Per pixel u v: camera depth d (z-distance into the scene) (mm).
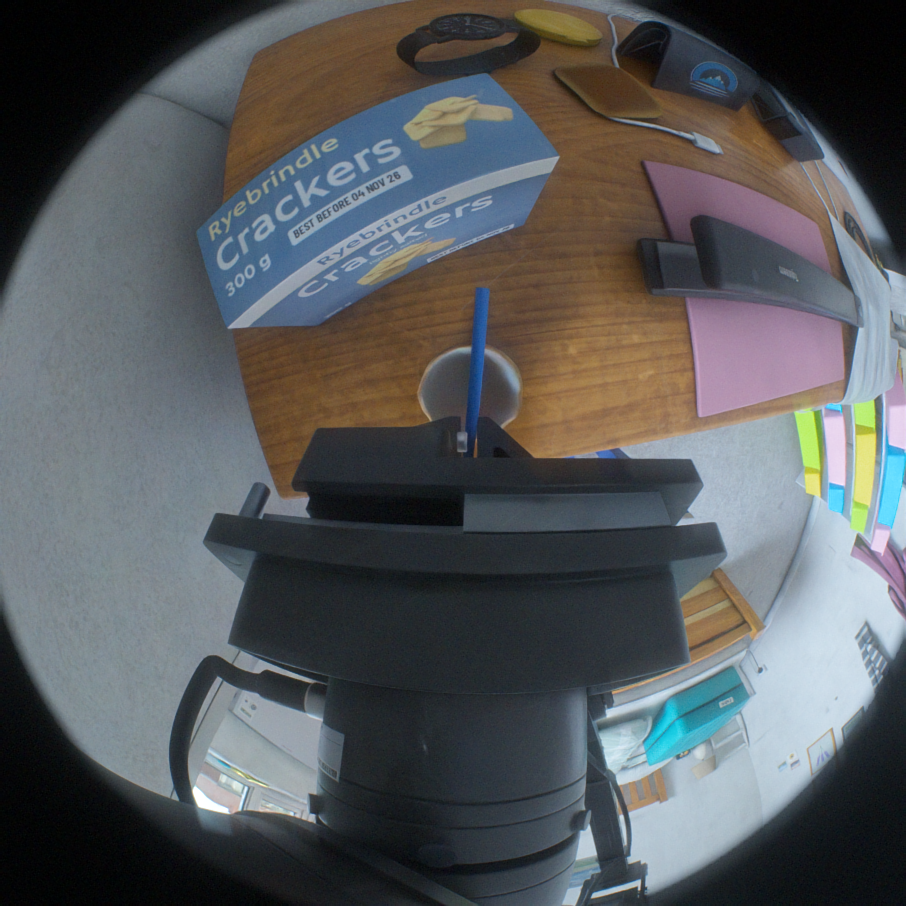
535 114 99
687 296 120
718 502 1093
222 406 249
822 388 134
